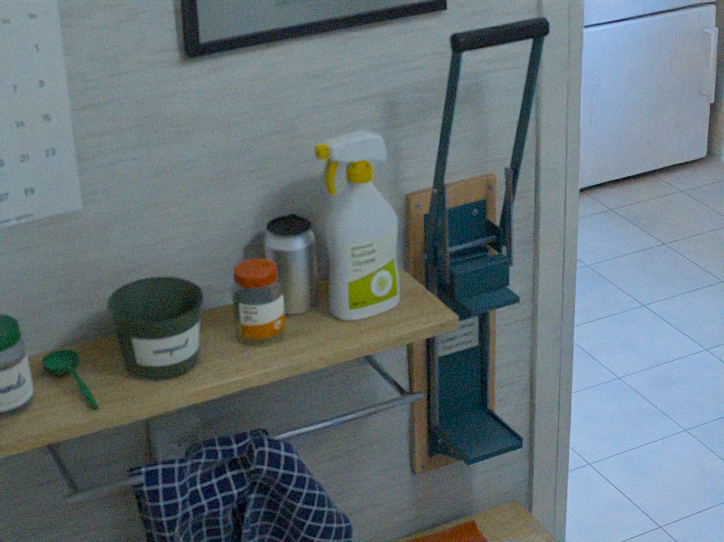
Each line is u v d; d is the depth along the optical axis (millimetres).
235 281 1862
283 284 1927
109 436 1992
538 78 2065
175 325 1780
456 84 1856
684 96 5087
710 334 4215
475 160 2081
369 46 1930
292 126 1927
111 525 2052
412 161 2034
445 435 2172
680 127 5135
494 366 2231
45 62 1735
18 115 1747
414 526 2313
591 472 3639
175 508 1869
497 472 2347
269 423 2104
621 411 3878
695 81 5082
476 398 2234
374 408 1995
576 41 2059
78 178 1815
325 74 1918
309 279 1934
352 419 1984
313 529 1969
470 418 2218
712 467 3632
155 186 1873
